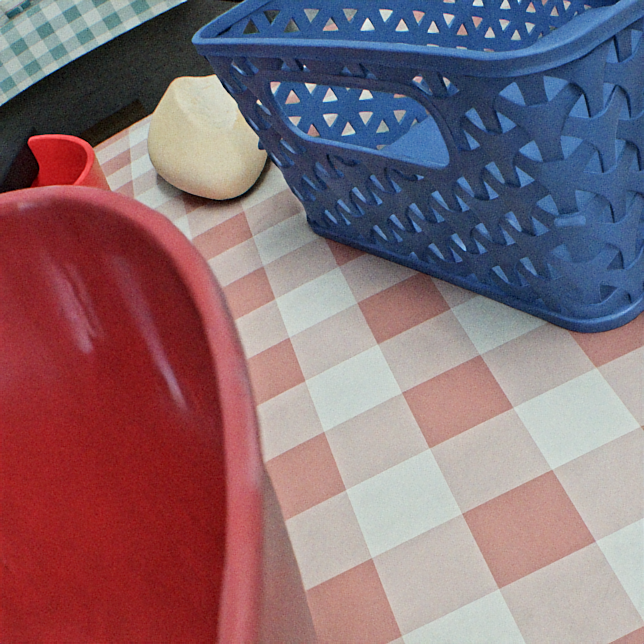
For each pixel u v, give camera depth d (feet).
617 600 0.768
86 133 6.508
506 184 0.816
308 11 7.205
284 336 1.136
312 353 1.096
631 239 0.868
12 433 0.721
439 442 0.940
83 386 0.649
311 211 1.204
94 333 0.588
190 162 1.370
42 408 0.691
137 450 0.668
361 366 1.051
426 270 1.104
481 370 0.982
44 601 0.834
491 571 0.827
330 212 1.166
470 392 0.968
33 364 0.656
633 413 0.880
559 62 0.654
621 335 0.947
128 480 0.704
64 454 0.721
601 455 0.862
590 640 0.754
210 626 0.756
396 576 0.858
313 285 1.184
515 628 0.784
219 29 1.015
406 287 1.114
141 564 0.770
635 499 0.821
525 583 0.808
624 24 0.670
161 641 0.813
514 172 0.789
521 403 0.935
